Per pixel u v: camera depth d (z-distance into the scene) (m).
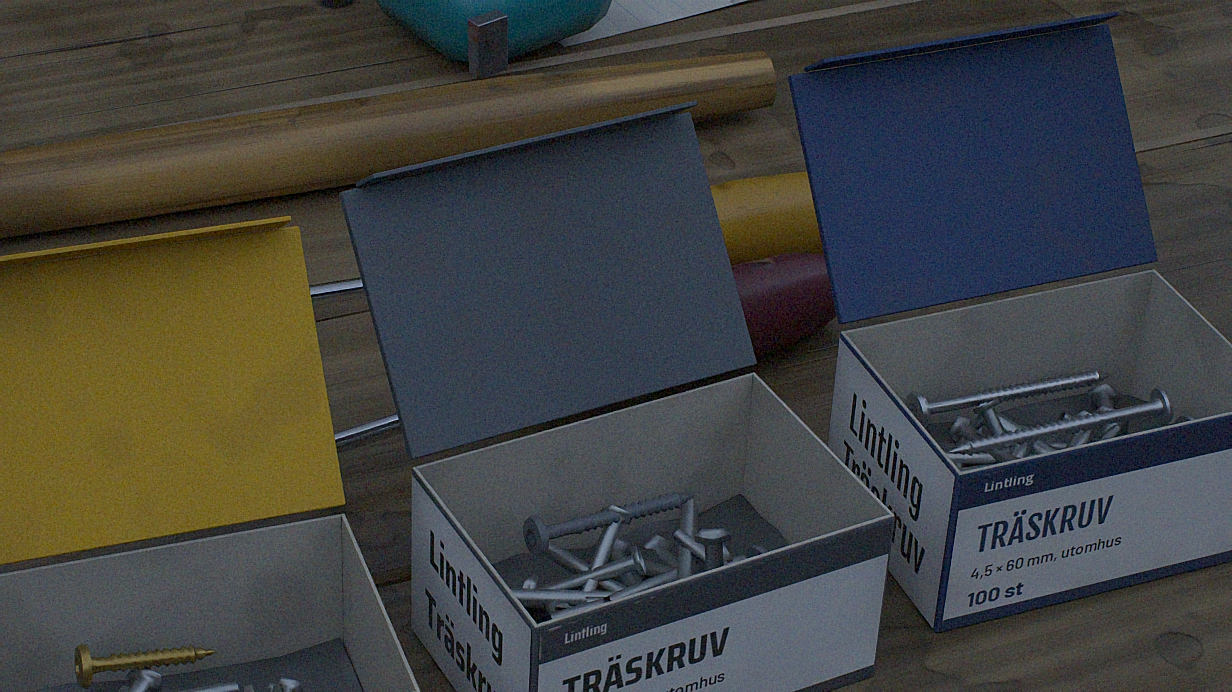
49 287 0.605
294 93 0.887
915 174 0.703
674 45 0.926
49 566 0.602
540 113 0.842
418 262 0.642
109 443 0.606
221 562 0.618
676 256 0.670
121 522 0.606
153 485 0.608
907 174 0.702
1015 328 0.717
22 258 0.592
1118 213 0.722
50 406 0.603
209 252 0.616
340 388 0.750
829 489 0.655
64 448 0.603
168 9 0.931
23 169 0.791
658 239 0.668
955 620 0.673
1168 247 0.831
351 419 0.738
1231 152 0.882
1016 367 0.725
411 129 0.828
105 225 0.814
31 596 0.605
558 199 0.658
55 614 0.610
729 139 0.874
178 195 0.807
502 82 0.845
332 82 0.894
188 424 0.612
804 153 0.695
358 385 0.751
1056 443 0.710
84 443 0.605
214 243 0.617
